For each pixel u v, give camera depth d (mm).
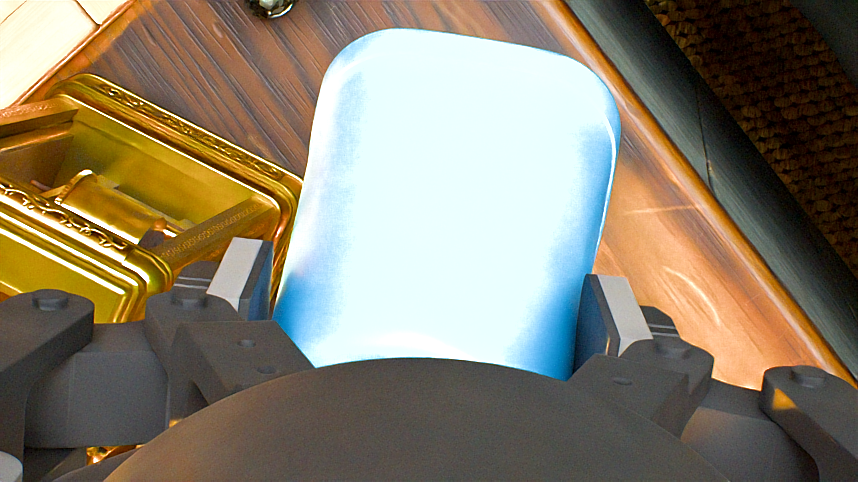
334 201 265
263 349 184
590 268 278
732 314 451
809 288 585
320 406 119
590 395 127
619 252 454
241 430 118
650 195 450
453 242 250
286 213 445
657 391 185
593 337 239
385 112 284
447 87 292
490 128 281
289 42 460
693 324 454
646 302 455
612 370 190
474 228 255
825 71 1249
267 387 126
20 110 416
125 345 209
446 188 263
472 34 450
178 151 443
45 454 206
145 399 209
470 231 254
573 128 291
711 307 452
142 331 215
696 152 541
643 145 447
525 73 300
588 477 109
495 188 265
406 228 252
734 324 452
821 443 192
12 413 186
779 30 1250
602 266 455
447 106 286
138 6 465
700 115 764
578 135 291
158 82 468
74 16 458
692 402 202
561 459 111
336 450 109
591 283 249
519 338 239
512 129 282
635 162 449
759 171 924
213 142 457
